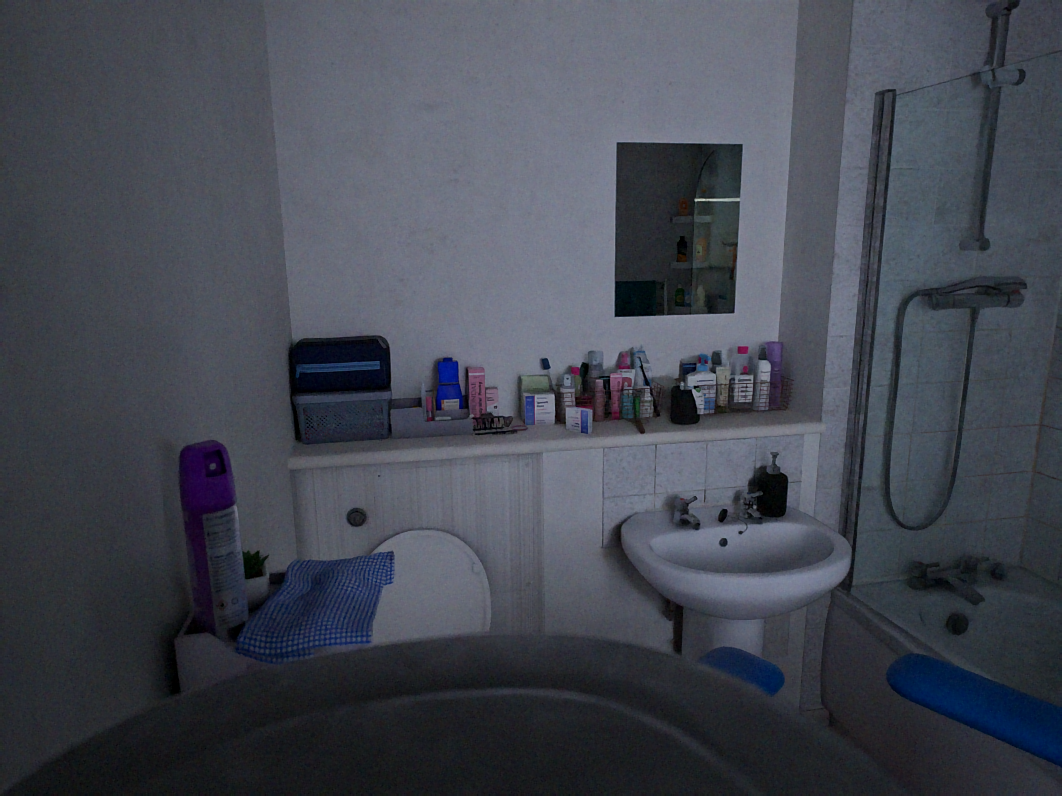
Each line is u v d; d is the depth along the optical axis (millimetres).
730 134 2148
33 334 551
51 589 557
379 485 1886
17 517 513
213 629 799
